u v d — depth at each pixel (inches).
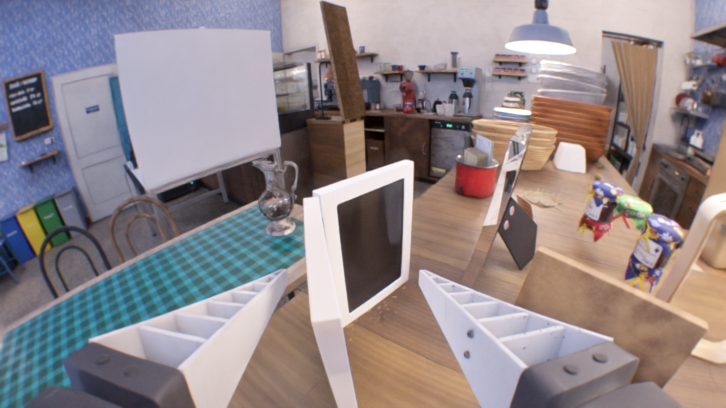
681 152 51.45
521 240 13.20
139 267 27.98
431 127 119.74
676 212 47.50
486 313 4.08
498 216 10.41
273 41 175.83
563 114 33.70
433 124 118.56
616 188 13.09
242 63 59.31
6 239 52.84
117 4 81.96
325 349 4.06
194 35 46.76
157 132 46.63
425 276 6.07
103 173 102.67
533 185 26.36
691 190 41.11
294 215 41.84
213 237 35.66
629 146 113.08
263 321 4.45
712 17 33.68
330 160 89.42
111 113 99.58
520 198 17.81
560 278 8.83
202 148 56.79
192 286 25.66
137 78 39.65
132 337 2.38
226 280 27.01
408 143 128.92
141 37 37.29
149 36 38.61
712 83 42.27
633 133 85.25
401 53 135.26
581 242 15.88
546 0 30.80
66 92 75.27
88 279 61.07
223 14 137.00
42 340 13.54
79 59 76.45
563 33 29.54
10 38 40.96
